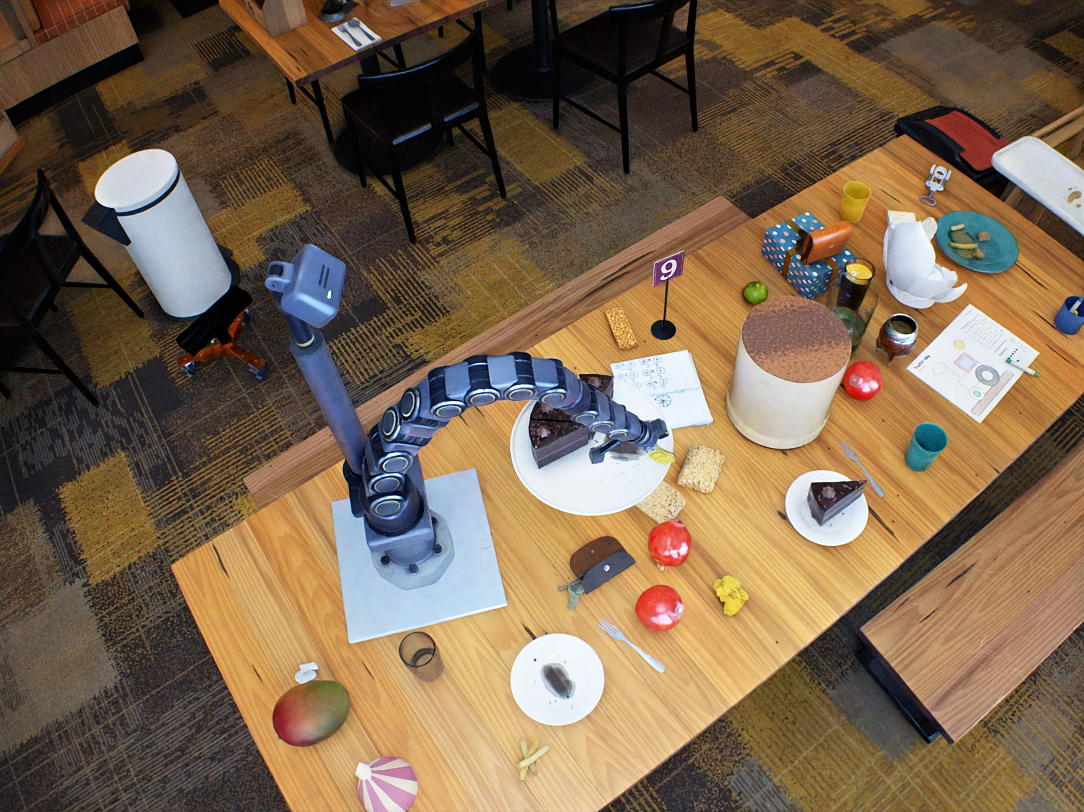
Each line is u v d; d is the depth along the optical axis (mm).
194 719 2159
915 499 1646
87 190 3489
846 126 3489
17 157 3704
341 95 3757
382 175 3368
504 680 1476
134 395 2802
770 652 1485
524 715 1439
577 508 1547
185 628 2311
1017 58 3825
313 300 1052
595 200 3251
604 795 1356
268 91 3823
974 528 2398
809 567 1575
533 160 3407
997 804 1951
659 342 1895
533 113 3595
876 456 1706
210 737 2131
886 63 3776
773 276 1999
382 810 1324
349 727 1433
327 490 1710
